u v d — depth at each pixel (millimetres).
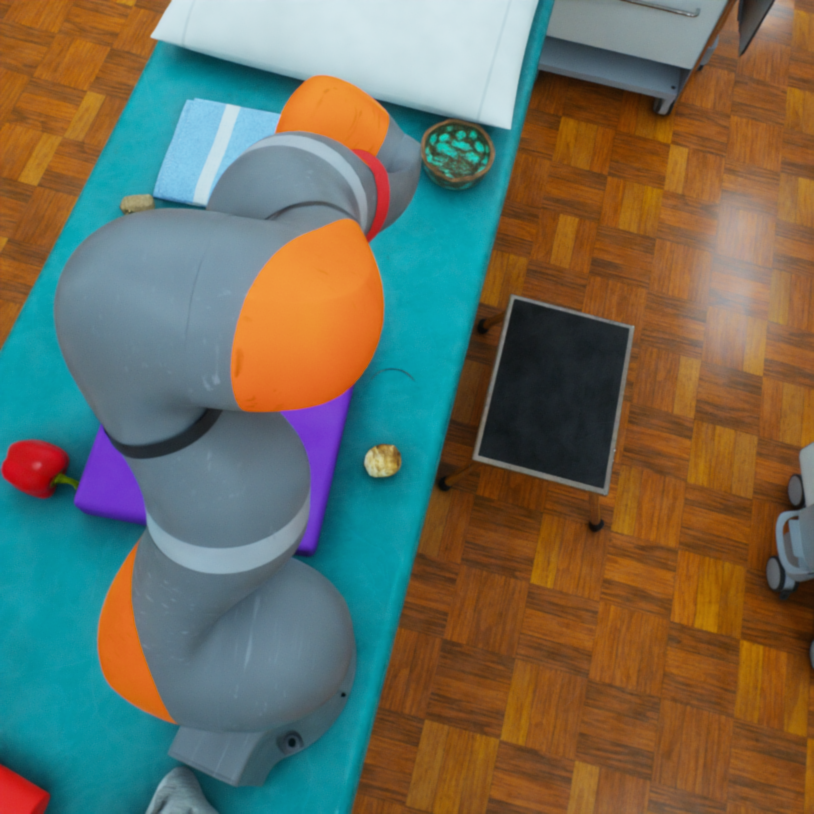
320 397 608
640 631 1870
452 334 1450
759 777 1770
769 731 1808
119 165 1531
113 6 2463
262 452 695
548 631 1854
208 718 820
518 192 2318
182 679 800
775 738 1804
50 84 2332
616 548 1941
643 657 1848
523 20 1648
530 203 2307
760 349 2183
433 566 1890
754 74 2567
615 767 1754
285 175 729
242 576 721
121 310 573
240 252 583
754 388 2136
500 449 1776
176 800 1085
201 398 597
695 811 1734
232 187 743
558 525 1951
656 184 2369
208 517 679
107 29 2427
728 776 1766
